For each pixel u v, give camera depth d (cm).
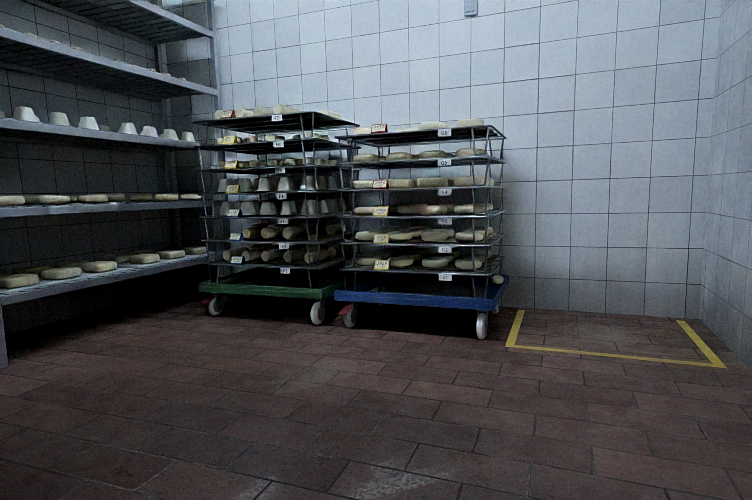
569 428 114.0
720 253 177.3
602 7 200.8
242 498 91.0
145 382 149.1
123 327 212.9
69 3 216.7
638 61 198.5
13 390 146.7
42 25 218.6
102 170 246.7
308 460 103.0
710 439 108.4
